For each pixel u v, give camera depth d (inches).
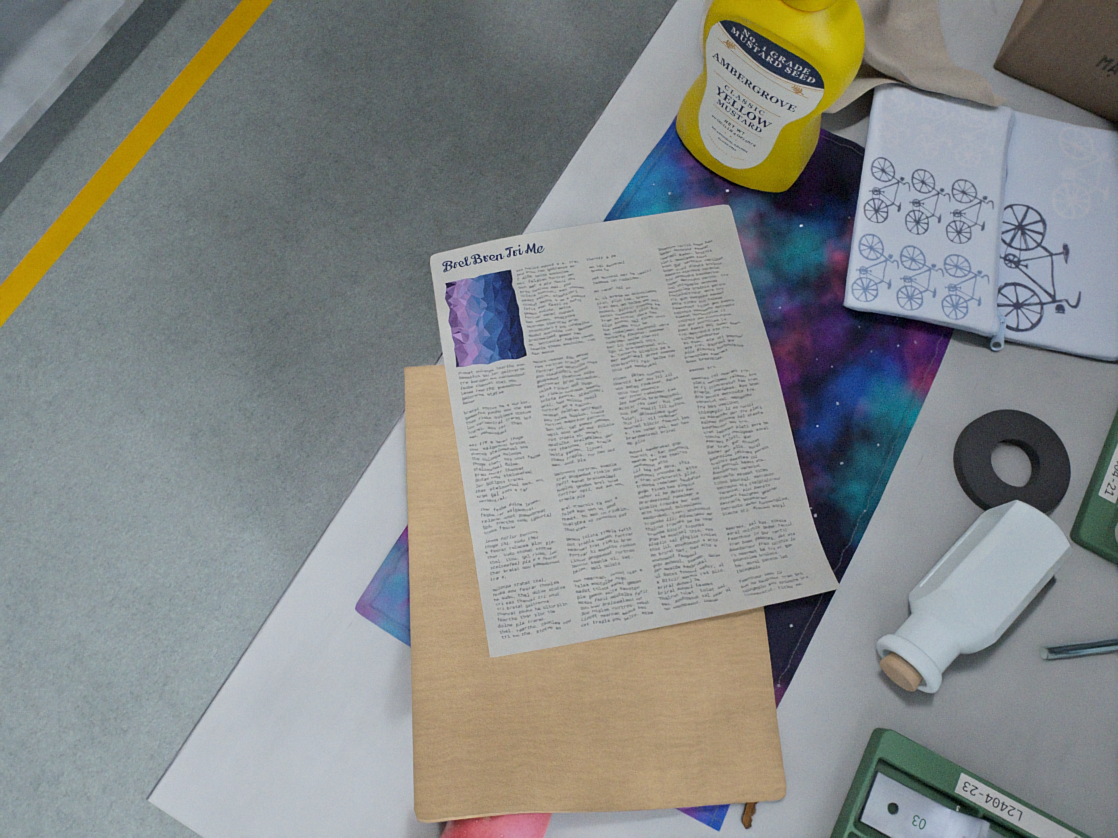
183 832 47.70
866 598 21.18
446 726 18.77
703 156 23.86
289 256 57.51
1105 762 20.32
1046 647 20.76
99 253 57.09
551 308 22.84
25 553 51.56
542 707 19.27
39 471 52.95
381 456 21.74
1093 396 22.86
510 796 17.78
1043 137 24.43
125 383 54.69
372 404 54.88
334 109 60.74
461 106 61.17
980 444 21.96
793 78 19.74
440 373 22.22
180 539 52.11
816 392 22.56
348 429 54.37
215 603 51.15
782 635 20.82
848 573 21.34
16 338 55.26
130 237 57.48
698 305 22.98
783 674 20.58
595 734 19.24
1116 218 23.78
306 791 19.54
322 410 54.65
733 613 20.75
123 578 51.36
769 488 21.65
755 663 20.45
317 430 54.28
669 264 23.40
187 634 50.60
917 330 23.15
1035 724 20.50
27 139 59.24
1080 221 23.79
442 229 58.45
